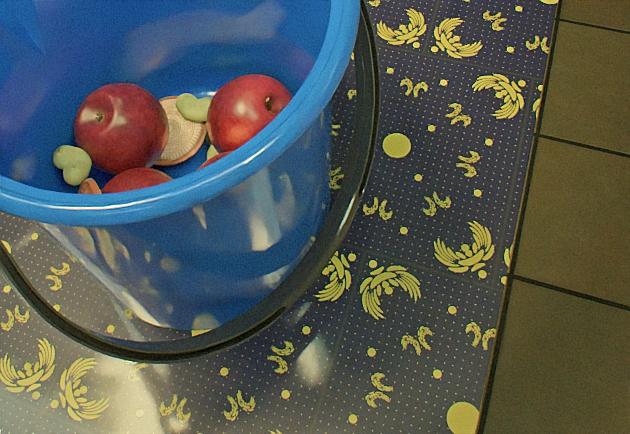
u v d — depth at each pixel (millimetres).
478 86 700
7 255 433
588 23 1781
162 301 548
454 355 569
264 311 547
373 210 647
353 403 561
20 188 405
